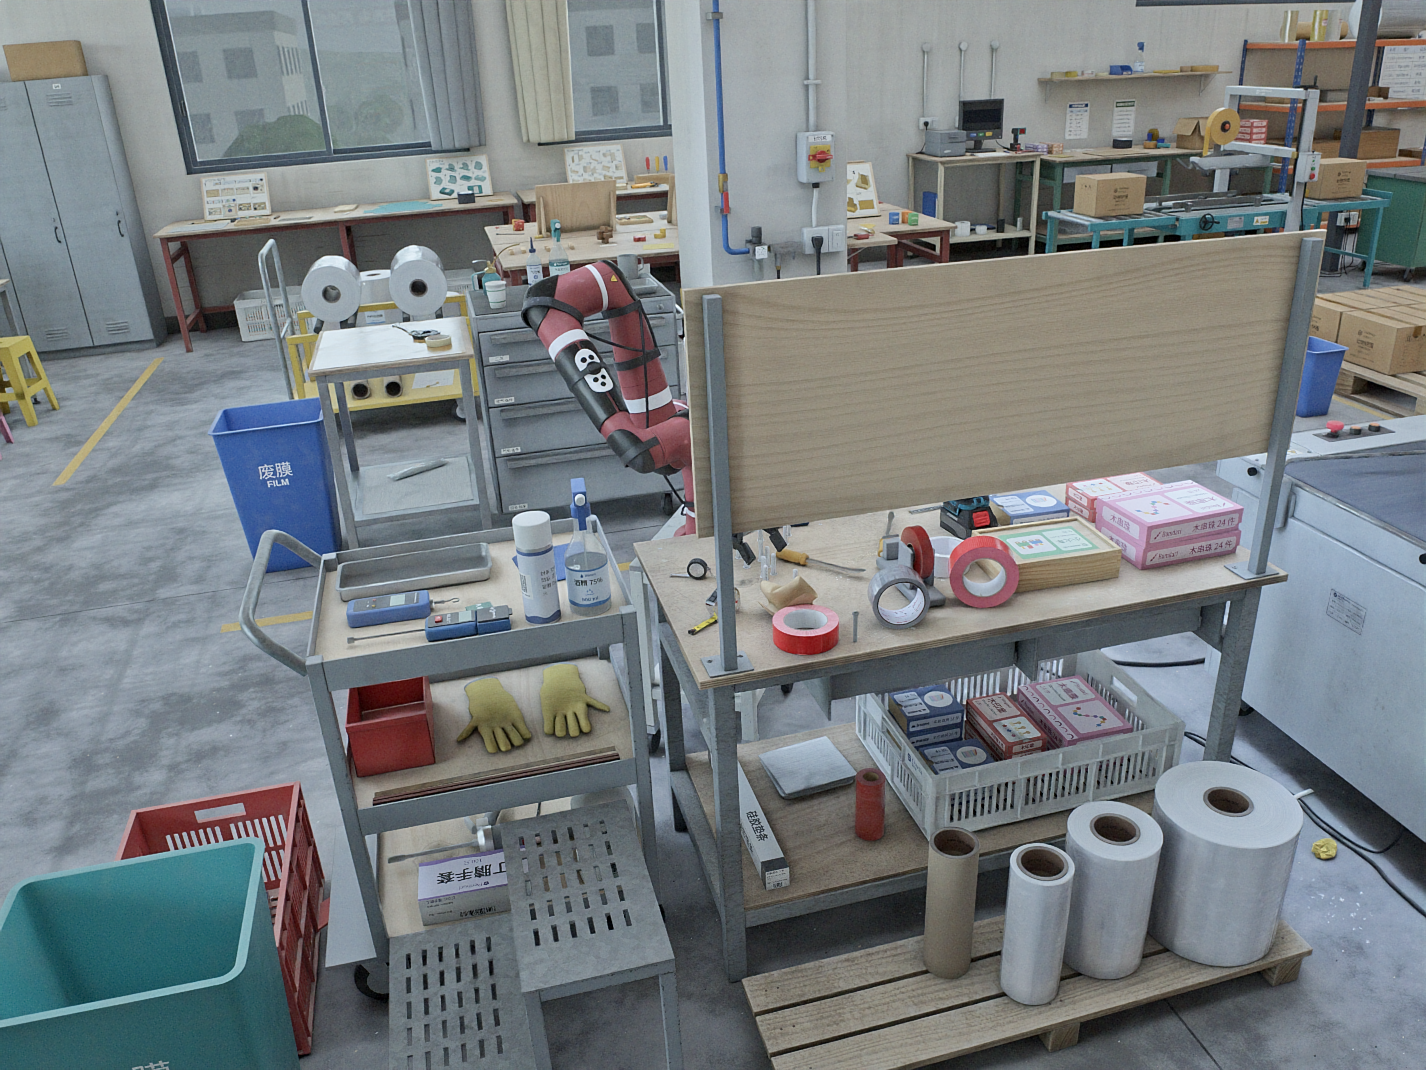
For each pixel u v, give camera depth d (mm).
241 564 4189
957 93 8740
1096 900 2003
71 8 7002
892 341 1748
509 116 7966
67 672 3487
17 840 2718
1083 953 2066
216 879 1800
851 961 2150
